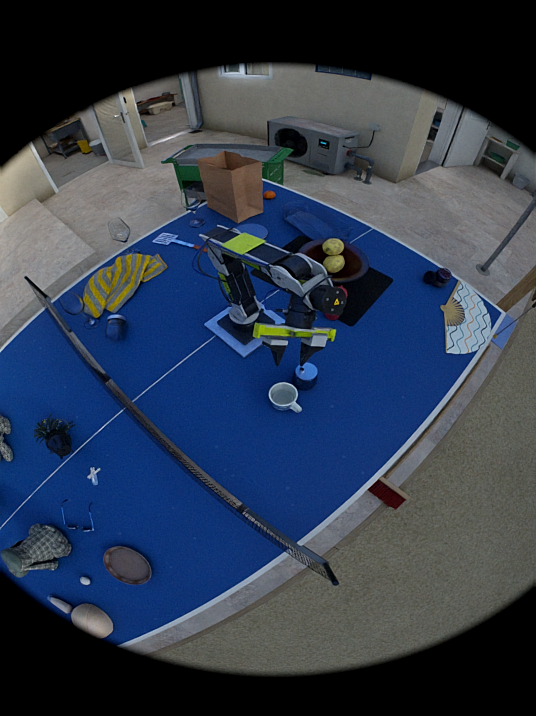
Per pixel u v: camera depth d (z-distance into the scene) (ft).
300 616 4.164
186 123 12.268
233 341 3.572
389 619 4.009
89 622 1.913
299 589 4.447
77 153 11.819
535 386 5.940
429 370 3.479
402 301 3.853
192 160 5.510
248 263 2.099
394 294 3.895
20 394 3.369
